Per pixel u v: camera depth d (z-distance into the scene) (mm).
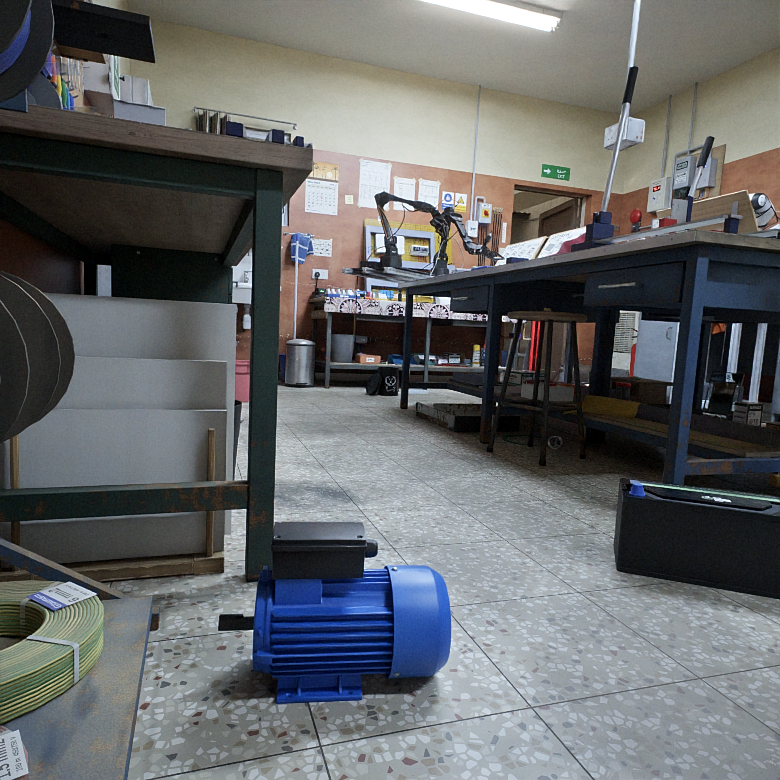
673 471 1676
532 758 726
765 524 1224
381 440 2728
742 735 793
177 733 739
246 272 5146
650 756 742
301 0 4372
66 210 1643
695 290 1618
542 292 2824
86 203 1522
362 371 5680
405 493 1861
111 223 1827
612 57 5011
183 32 4845
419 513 1664
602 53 4949
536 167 6004
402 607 820
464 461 2370
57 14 1073
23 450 1097
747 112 4973
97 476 1142
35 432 1099
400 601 825
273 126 5150
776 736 796
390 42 4924
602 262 1982
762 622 1119
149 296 2409
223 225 1745
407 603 824
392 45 4974
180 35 4840
